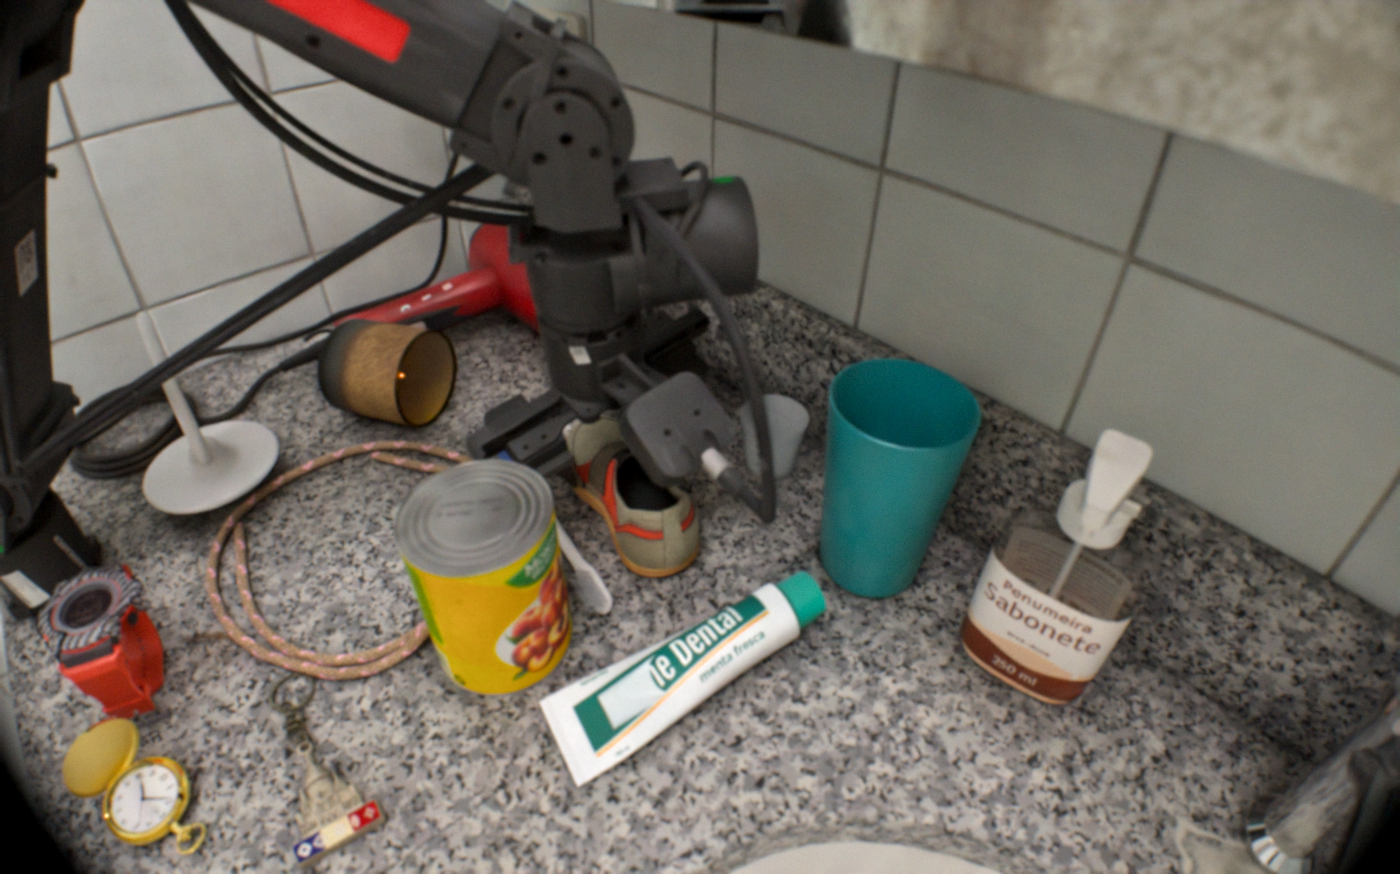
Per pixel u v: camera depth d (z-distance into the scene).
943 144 0.393
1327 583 0.310
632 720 0.348
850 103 0.429
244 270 0.615
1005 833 0.313
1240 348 0.315
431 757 0.337
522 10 0.305
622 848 0.306
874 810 0.323
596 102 0.294
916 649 0.397
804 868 0.357
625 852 0.305
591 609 0.403
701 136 0.539
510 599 0.328
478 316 0.680
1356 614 0.294
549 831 0.311
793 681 0.379
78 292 0.523
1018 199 0.373
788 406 0.550
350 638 0.390
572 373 0.387
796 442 0.541
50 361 0.341
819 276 0.503
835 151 0.452
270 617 0.397
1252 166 0.284
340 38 0.258
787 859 0.348
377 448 0.517
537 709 0.361
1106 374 0.372
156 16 0.482
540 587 0.341
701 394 0.370
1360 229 0.260
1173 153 0.307
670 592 0.425
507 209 0.389
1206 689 0.366
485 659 0.346
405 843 0.302
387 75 0.270
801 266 0.513
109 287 0.539
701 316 0.461
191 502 0.437
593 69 0.283
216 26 0.515
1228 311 0.313
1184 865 0.294
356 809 0.308
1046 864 0.302
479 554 0.319
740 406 0.576
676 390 0.366
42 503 0.384
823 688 0.376
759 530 0.468
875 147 0.428
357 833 0.301
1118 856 0.301
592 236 0.338
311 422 0.544
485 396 0.578
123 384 0.577
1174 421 0.352
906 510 0.370
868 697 0.372
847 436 0.361
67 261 0.508
